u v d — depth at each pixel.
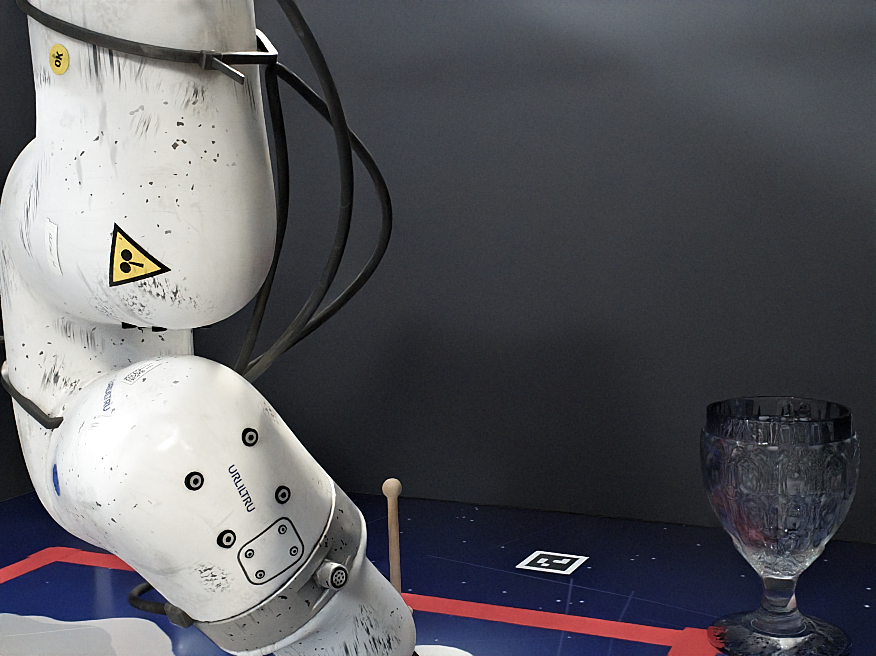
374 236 1.079
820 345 0.919
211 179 0.390
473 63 1.017
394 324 1.080
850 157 0.894
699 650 0.716
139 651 0.741
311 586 0.433
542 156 1.000
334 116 0.354
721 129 0.933
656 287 0.970
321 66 0.347
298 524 0.426
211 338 1.172
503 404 1.042
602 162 0.978
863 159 0.890
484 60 1.012
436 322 1.061
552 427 1.024
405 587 0.845
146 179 0.382
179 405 0.400
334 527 0.441
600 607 0.794
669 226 0.959
